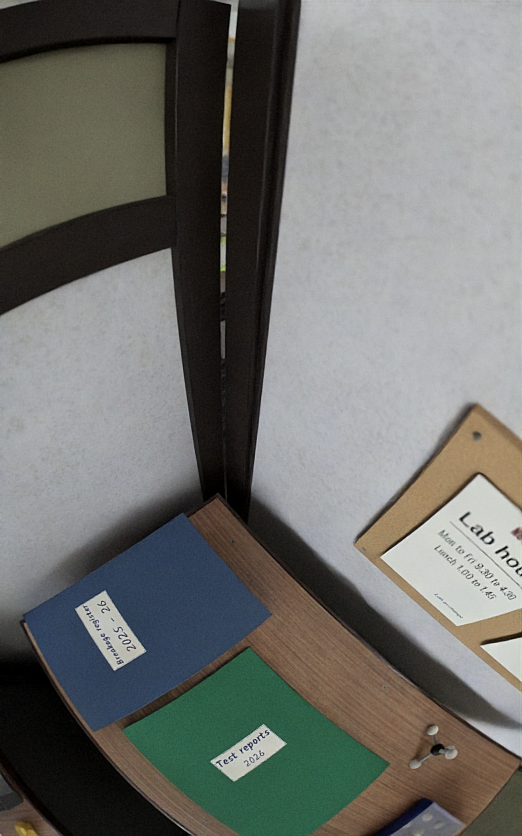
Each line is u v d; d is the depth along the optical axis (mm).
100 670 304
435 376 213
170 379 399
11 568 367
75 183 178
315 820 162
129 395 365
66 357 273
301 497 474
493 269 141
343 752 260
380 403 270
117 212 207
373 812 165
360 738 277
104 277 252
